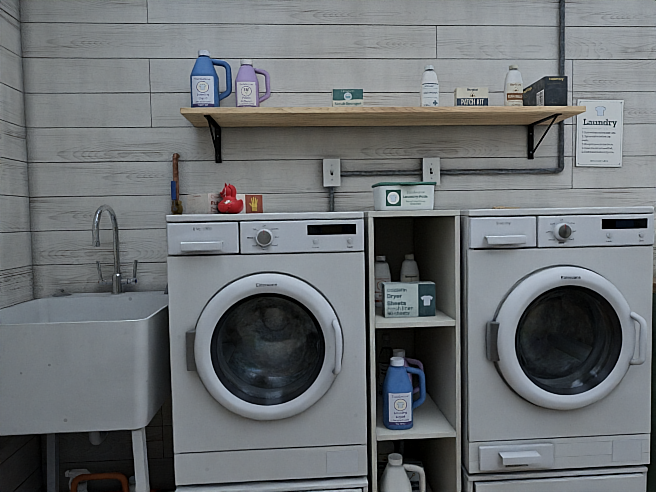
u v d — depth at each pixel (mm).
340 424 1493
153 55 1956
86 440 2013
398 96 2028
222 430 1471
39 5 1919
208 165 1991
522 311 1449
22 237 1897
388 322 1500
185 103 1973
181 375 1455
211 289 1448
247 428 1475
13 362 1398
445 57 2033
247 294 1413
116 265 1921
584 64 2072
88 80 1944
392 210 1581
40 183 1952
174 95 1969
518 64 2054
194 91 1787
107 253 1982
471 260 1475
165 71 1962
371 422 1510
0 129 1772
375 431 1512
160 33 1954
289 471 1492
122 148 1966
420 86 1897
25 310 1752
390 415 1545
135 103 1961
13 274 1833
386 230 2033
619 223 1494
